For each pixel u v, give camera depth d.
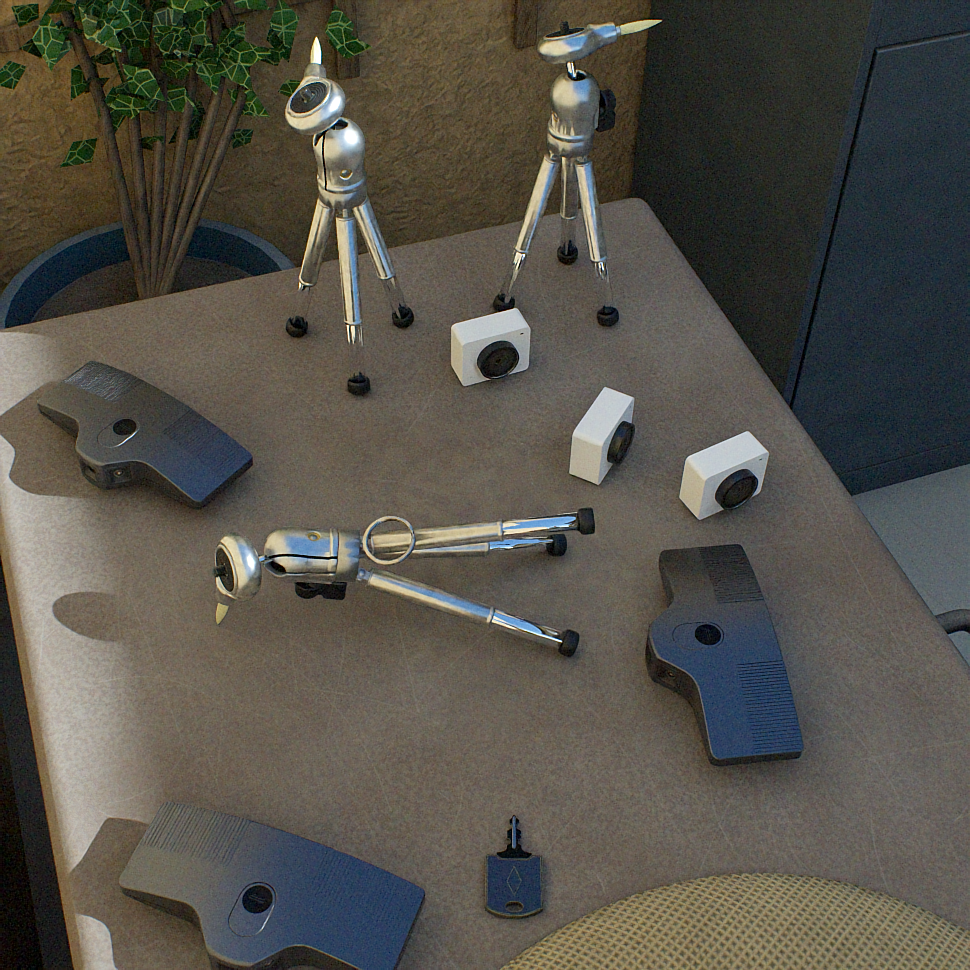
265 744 0.824
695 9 1.536
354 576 0.842
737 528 0.938
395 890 0.737
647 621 0.887
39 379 1.017
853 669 0.866
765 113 1.446
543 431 0.993
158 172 1.463
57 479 0.955
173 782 0.807
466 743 0.827
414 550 0.870
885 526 1.710
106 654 0.863
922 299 1.521
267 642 0.871
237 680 0.853
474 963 0.741
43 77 1.465
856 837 0.792
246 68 1.437
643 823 0.795
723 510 0.948
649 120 1.717
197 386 1.015
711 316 1.075
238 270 1.595
